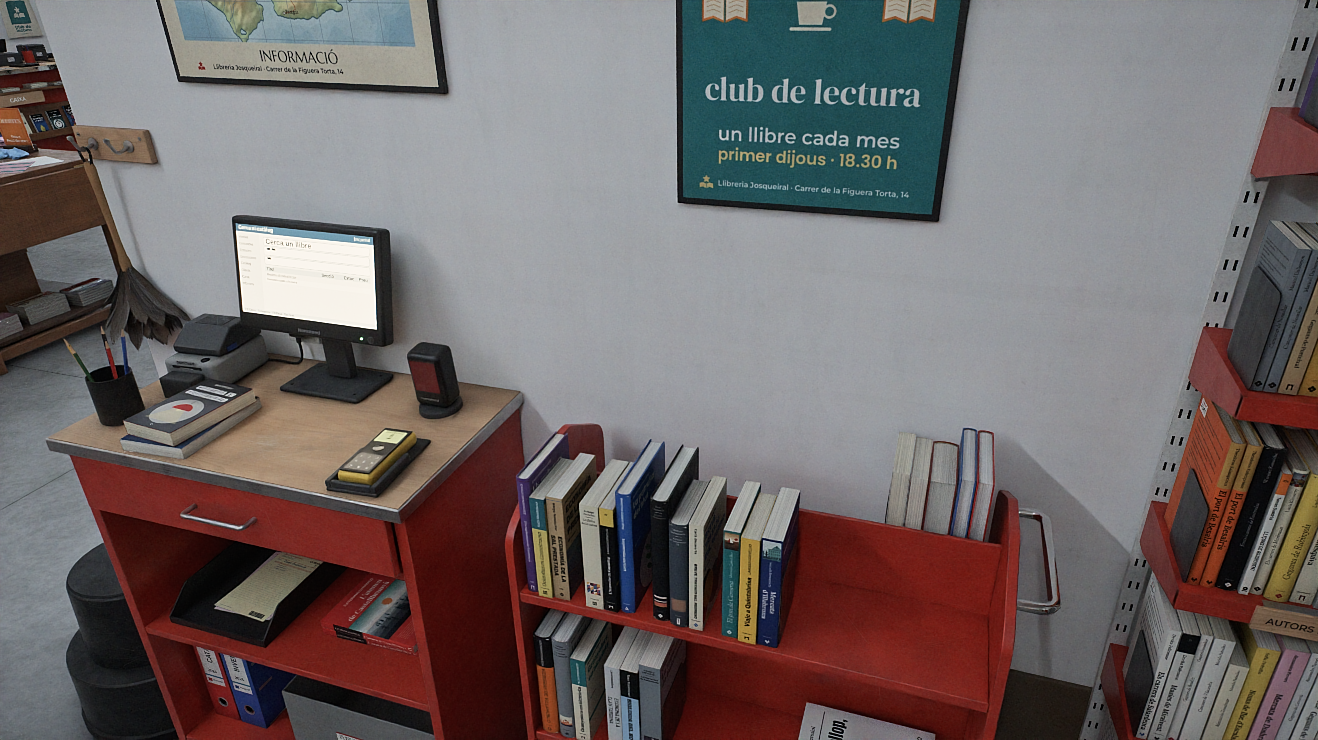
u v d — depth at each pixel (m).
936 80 1.273
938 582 1.402
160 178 1.881
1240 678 1.282
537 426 1.837
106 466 1.648
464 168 1.619
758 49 1.337
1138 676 1.404
